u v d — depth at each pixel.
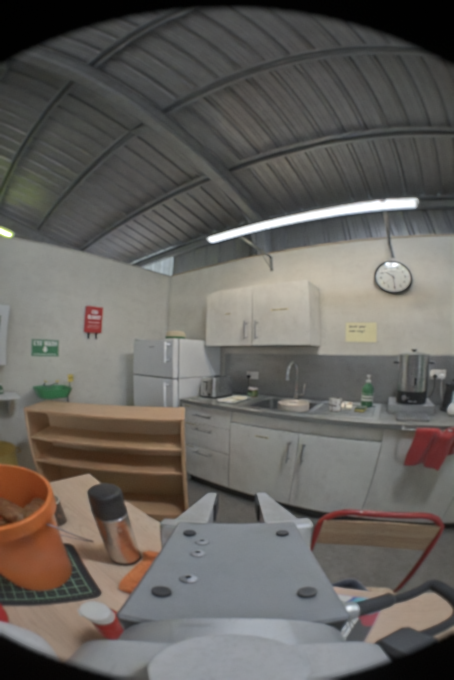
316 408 1.588
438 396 1.347
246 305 1.970
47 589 0.166
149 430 1.555
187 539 0.083
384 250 1.596
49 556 0.215
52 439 1.204
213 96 0.942
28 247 1.560
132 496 1.463
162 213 2.624
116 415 1.291
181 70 0.633
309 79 0.642
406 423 1.046
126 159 1.698
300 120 1.105
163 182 2.071
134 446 1.293
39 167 1.590
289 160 1.619
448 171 1.053
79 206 2.460
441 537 0.693
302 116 1.056
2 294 1.442
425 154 1.005
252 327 1.933
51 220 2.693
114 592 0.230
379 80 0.427
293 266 2.057
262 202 2.262
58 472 1.417
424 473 0.929
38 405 1.295
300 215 1.348
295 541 0.078
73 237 3.195
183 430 1.315
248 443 1.589
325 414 1.390
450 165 0.974
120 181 2.033
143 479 1.532
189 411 1.899
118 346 2.403
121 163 1.751
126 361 2.480
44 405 1.319
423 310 1.445
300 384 1.987
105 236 3.075
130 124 1.227
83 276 2.049
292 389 2.025
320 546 0.963
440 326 1.368
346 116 0.935
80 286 2.035
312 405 1.777
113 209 2.544
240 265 2.374
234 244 2.769
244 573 0.054
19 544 0.175
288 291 1.769
